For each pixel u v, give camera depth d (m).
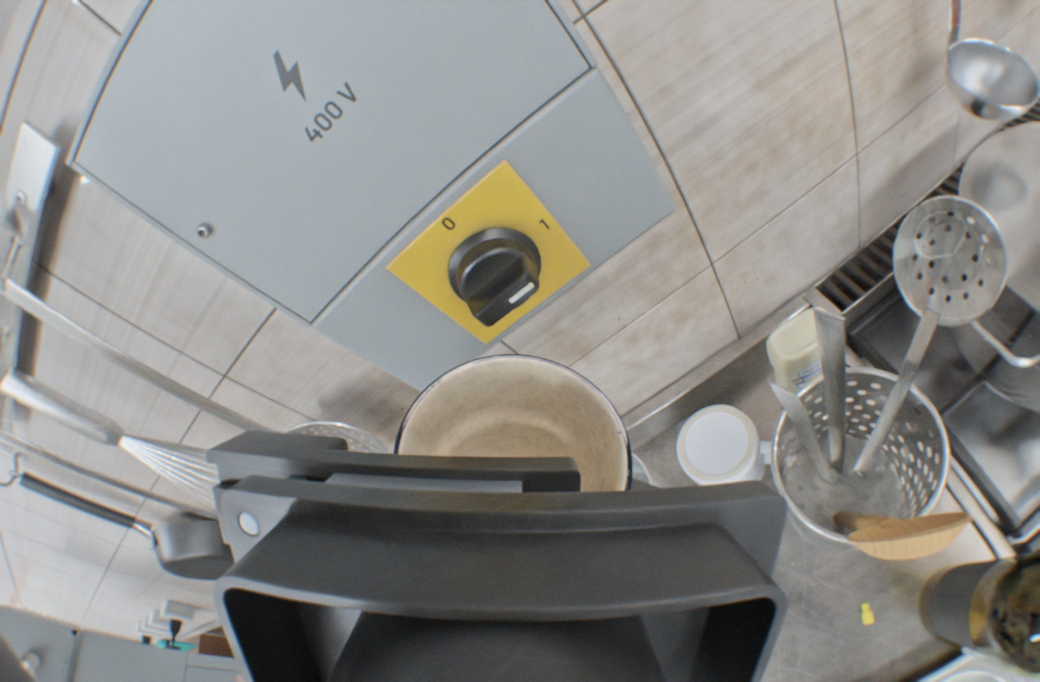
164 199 0.144
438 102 0.154
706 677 0.057
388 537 0.057
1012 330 0.192
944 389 0.328
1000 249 0.114
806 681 0.259
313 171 0.160
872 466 0.295
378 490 0.065
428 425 0.144
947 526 0.087
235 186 0.153
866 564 0.283
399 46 0.135
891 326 0.403
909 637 0.221
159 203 0.144
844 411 0.257
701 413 0.400
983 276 0.134
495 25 0.137
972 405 0.298
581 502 0.063
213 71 0.118
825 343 0.221
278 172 0.155
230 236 0.167
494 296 0.189
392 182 0.174
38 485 0.296
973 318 0.146
